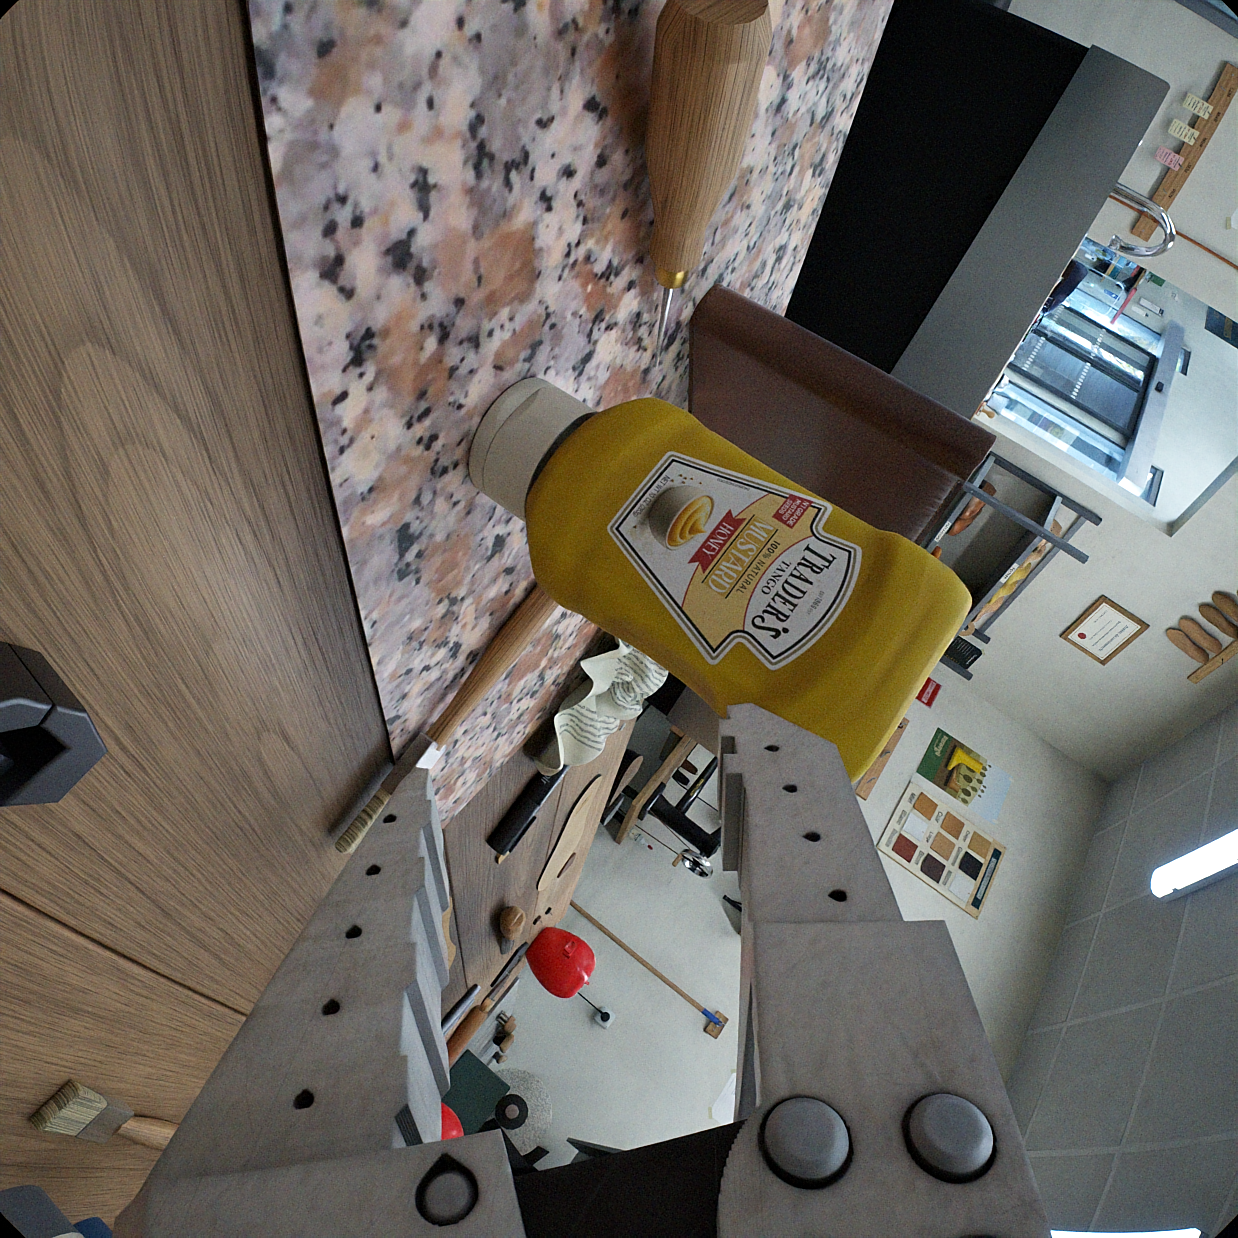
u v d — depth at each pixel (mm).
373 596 225
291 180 123
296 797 261
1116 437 6143
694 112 171
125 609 150
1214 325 8107
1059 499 3194
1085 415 6255
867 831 88
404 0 118
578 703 453
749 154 257
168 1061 292
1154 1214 1748
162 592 156
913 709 4119
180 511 148
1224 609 2994
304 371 155
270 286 135
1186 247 2357
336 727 257
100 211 101
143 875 207
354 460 182
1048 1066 2822
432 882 98
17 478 114
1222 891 2507
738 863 107
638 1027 2975
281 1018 68
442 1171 50
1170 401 6732
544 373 232
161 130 101
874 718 180
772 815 92
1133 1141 2079
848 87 291
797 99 261
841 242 1219
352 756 280
